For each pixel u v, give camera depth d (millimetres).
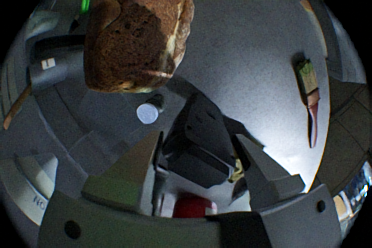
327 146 618
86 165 247
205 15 104
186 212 302
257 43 111
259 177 55
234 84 153
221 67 144
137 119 211
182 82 166
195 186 306
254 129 186
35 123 141
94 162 272
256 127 183
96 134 259
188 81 164
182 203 337
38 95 143
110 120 224
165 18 72
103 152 301
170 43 95
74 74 175
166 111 197
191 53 140
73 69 168
